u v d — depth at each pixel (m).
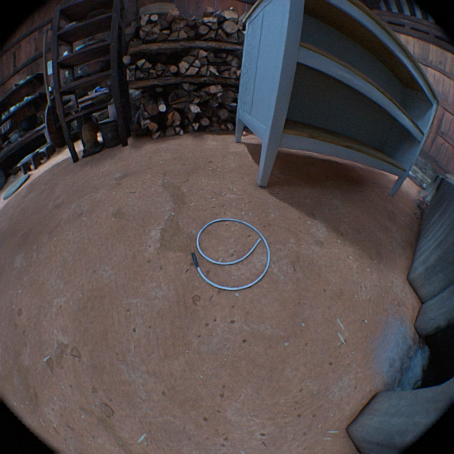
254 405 0.171
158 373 0.203
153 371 0.204
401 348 0.189
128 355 0.215
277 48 0.303
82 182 0.620
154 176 0.662
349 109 0.627
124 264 0.363
